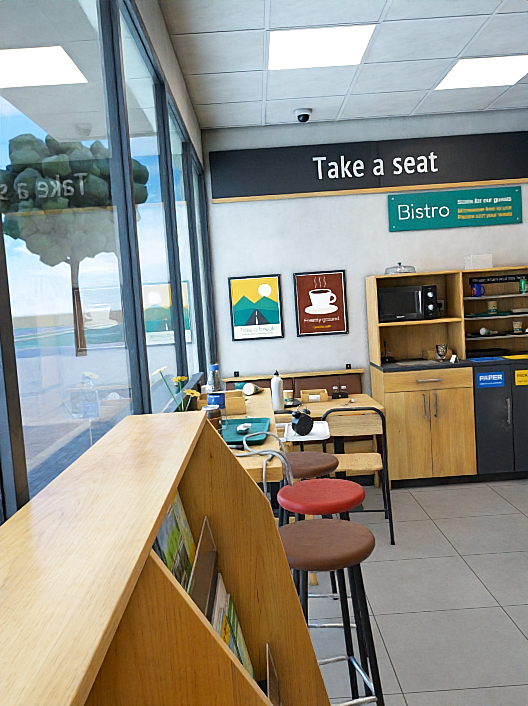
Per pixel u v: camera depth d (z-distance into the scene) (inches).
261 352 210.34
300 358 210.64
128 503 34.05
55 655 19.33
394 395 188.84
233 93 171.68
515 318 209.55
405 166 205.01
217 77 158.75
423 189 206.60
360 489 96.72
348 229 207.60
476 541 149.03
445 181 206.08
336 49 145.29
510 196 206.67
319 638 111.26
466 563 137.51
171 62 131.94
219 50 141.94
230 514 62.71
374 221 207.50
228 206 206.62
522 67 165.79
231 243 207.53
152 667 29.36
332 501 91.95
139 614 29.17
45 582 24.67
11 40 138.60
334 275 208.20
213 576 57.35
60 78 162.81
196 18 125.37
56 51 145.97
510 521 160.17
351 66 157.38
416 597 123.77
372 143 204.91
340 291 208.62
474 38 144.53
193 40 135.66
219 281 208.42
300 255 208.07
